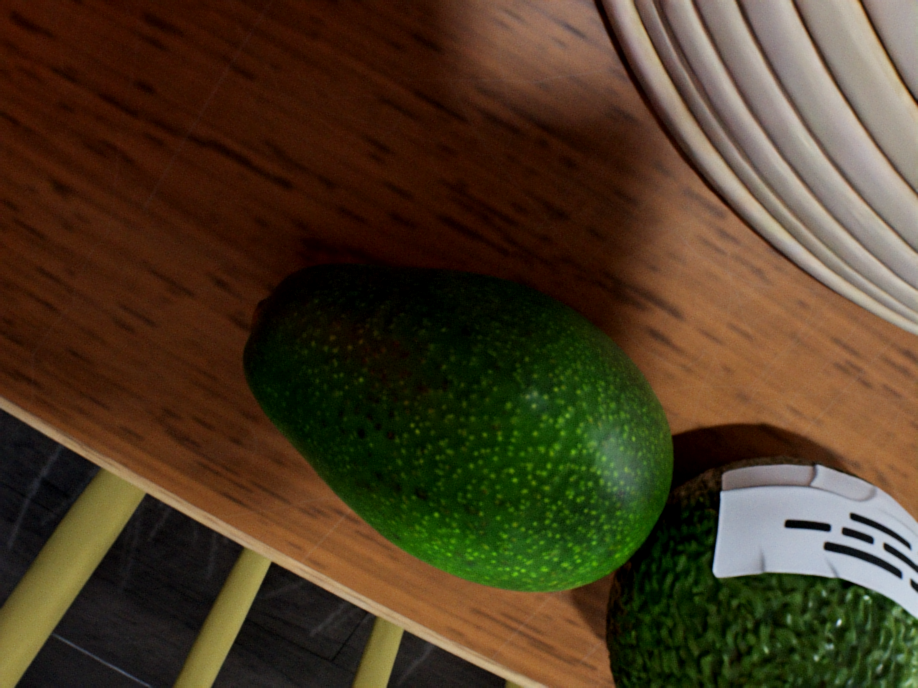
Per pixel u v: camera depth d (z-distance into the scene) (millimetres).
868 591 164
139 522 1150
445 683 1206
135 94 203
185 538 1153
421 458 166
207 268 218
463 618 249
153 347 226
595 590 242
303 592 1168
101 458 241
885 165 147
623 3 176
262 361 190
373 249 213
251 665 1222
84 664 1252
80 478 1134
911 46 128
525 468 164
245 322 222
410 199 208
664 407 221
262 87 201
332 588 250
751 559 171
